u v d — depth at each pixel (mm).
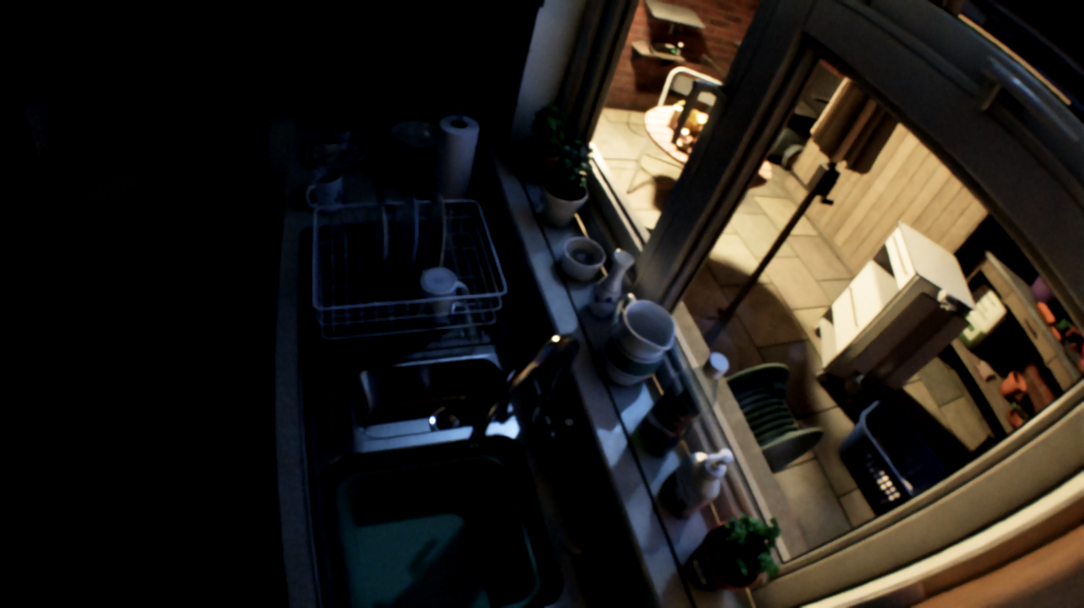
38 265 1810
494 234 1303
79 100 2258
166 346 1802
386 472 907
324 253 1141
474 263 1233
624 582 834
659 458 836
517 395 1023
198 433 1635
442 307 1022
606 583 824
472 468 994
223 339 1902
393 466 915
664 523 763
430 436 922
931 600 318
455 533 990
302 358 950
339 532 812
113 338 1741
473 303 1123
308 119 1466
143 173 2371
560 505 898
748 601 705
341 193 1215
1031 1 187
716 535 667
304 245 1131
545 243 1103
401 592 888
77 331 1698
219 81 2773
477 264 1233
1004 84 280
